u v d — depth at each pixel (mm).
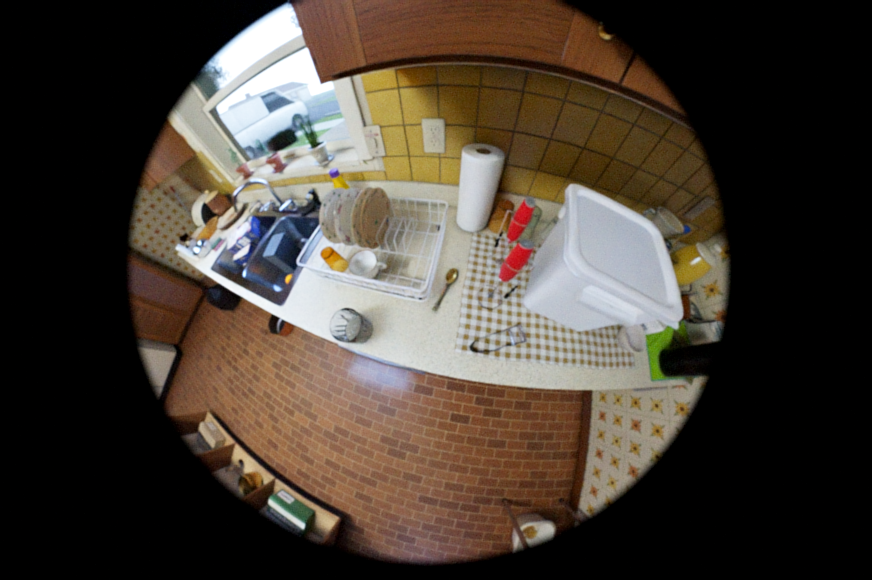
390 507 640
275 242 664
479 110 362
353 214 427
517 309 462
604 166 362
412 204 712
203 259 699
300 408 1007
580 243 252
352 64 127
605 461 503
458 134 438
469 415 977
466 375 388
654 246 236
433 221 653
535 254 538
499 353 407
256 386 1069
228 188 844
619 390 654
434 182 617
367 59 123
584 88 229
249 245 698
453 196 642
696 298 366
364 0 70
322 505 601
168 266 1255
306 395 1065
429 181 618
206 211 814
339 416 994
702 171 202
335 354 1242
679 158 223
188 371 1054
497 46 96
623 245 243
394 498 679
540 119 333
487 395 1037
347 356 1234
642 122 219
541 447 788
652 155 264
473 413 982
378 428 955
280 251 670
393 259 577
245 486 502
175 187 937
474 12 74
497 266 536
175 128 390
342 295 522
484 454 822
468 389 1072
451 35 96
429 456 843
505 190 569
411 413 1009
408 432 939
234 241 648
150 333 843
